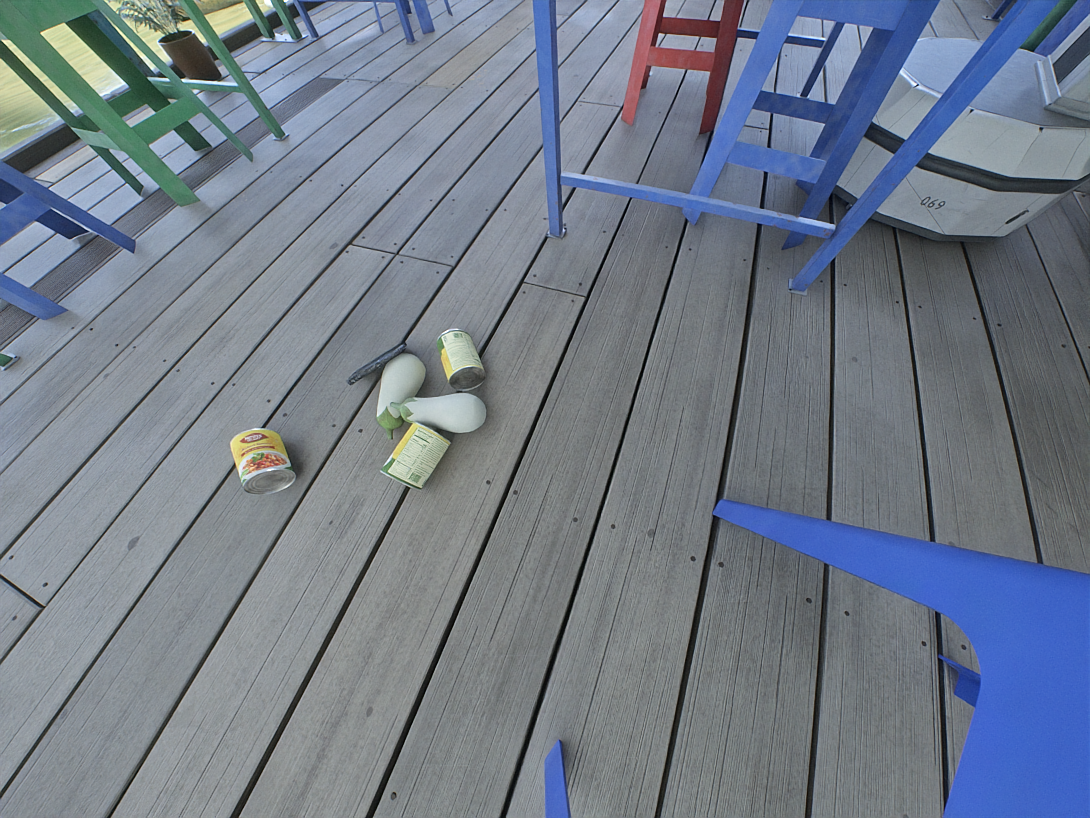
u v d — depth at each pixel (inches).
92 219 30.64
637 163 36.50
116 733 16.22
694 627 18.16
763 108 29.46
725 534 19.76
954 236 27.55
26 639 18.19
